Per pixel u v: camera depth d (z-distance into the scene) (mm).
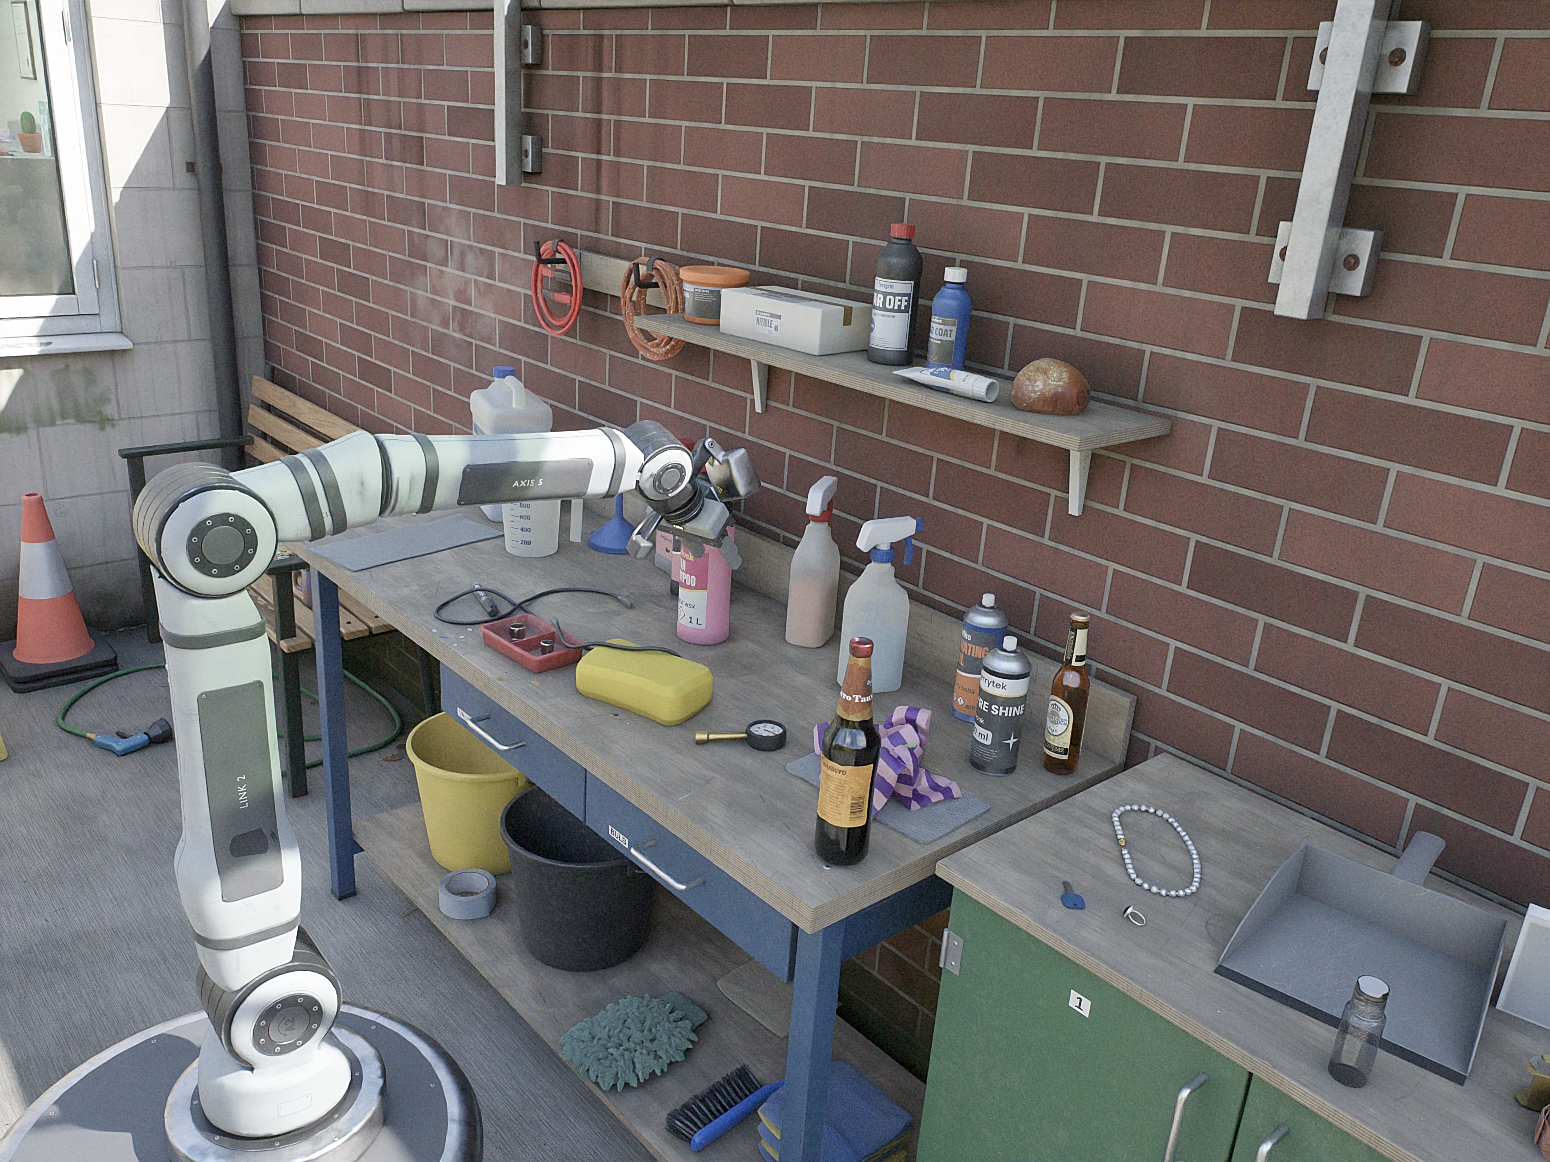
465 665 1939
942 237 1854
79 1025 2347
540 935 2319
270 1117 1485
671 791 1603
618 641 1894
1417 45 1301
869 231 1962
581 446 1518
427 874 2597
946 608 1985
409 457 1380
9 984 2439
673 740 1733
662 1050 2116
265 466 1325
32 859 2826
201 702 1320
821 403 2116
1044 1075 1373
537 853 2474
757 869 1453
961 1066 1472
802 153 2041
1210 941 1310
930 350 1799
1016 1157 1430
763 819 1554
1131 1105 1287
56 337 3684
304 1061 1506
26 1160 1509
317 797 3148
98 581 3927
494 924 2455
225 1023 1440
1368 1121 1081
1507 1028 1209
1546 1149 1054
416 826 2763
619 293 2468
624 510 2575
